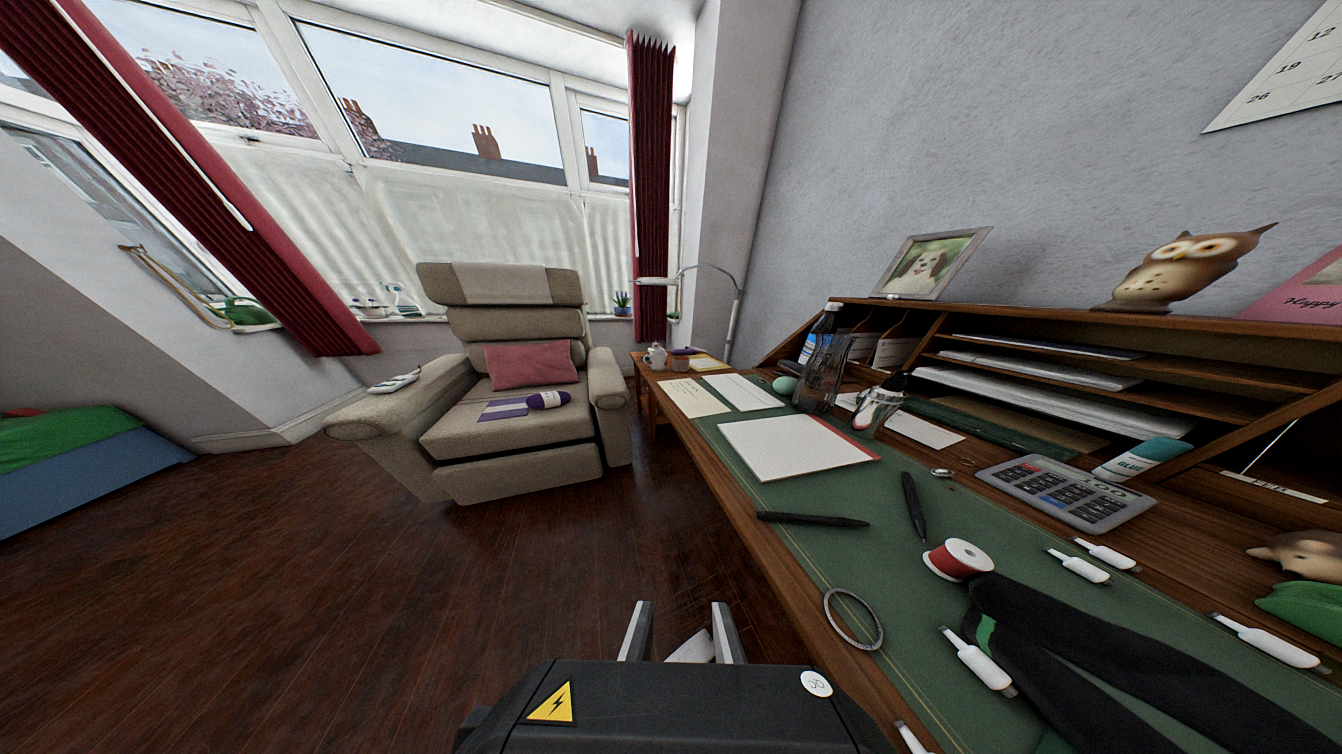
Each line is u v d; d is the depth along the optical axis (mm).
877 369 643
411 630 596
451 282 933
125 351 883
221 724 464
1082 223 466
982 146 562
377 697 500
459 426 779
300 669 532
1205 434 352
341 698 497
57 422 840
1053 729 141
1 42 700
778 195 1133
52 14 698
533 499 963
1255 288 354
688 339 1647
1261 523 281
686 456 1235
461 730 67
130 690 498
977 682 159
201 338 1005
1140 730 141
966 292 624
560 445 898
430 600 653
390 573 709
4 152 708
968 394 617
